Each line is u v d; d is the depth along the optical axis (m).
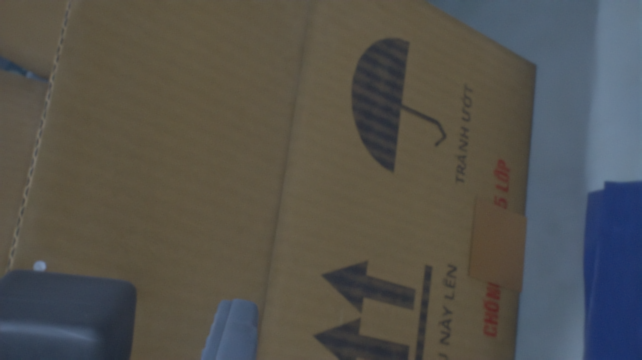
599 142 0.512
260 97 0.406
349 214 0.440
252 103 0.402
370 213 0.450
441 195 0.488
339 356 0.425
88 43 0.338
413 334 0.461
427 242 0.476
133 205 0.347
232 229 0.387
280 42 0.420
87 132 0.334
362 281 0.440
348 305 0.432
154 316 0.351
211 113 0.383
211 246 0.376
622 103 0.507
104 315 0.148
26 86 0.707
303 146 0.425
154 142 0.358
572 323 0.492
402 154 0.471
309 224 0.422
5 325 0.141
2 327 0.141
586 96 0.528
